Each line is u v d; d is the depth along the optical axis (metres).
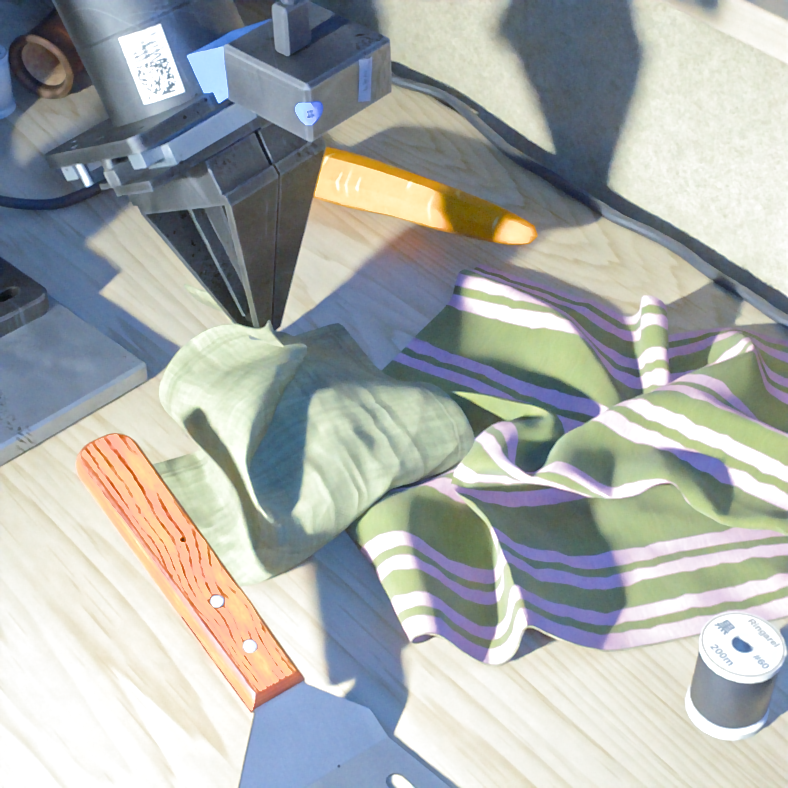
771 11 0.684
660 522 0.645
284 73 0.510
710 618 0.606
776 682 0.584
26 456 0.671
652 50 0.779
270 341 0.645
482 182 0.847
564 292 0.769
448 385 0.710
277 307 0.639
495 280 0.761
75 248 0.791
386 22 0.949
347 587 0.616
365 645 0.594
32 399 0.682
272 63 0.514
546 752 0.557
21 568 0.620
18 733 0.558
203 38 0.562
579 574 0.618
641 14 0.775
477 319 0.750
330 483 0.622
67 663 0.583
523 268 0.786
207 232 0.626
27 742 0.555
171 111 0.558
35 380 0.692
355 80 0.521
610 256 0.796
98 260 0.784
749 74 0.734
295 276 0.777
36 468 0.665
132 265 0.781
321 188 0.811
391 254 0.793
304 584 0.617
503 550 0.598
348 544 0.635
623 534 0.639
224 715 0.567
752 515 0.643
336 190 0.806
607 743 0.560
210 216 0.625
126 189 0.558
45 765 0.547
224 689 0.576
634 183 0.830
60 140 0.872
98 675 0.579
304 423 0.639
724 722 0.558
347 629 0.600
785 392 0.713
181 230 0.626
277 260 0.616
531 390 0.710
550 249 0.800
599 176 0.851
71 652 0.588
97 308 0.753
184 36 0.558
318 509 0.614
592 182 0.857
